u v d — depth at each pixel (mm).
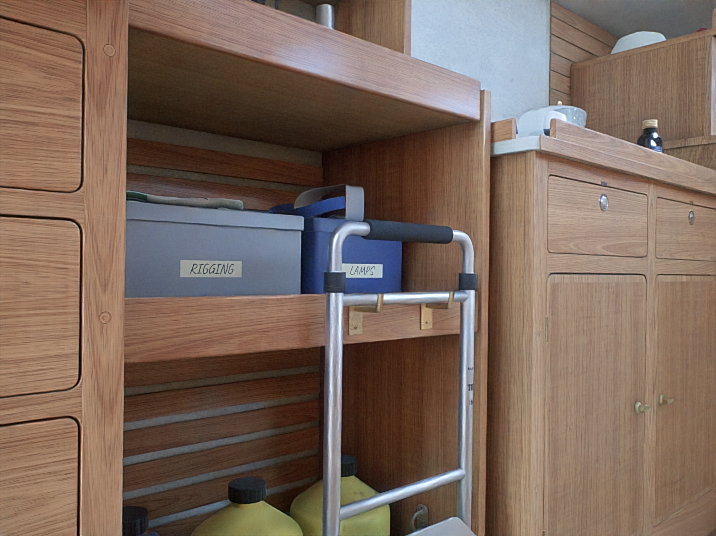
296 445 1270
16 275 479
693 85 1712
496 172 1049
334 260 757
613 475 1185
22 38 480
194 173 1120
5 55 472
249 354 1193
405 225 833
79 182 509
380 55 855
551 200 1028
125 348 623
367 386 1202
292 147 1264
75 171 507
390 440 1154
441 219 1067
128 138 1032
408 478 1120
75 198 507
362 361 1213
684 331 1410
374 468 1185
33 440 488
